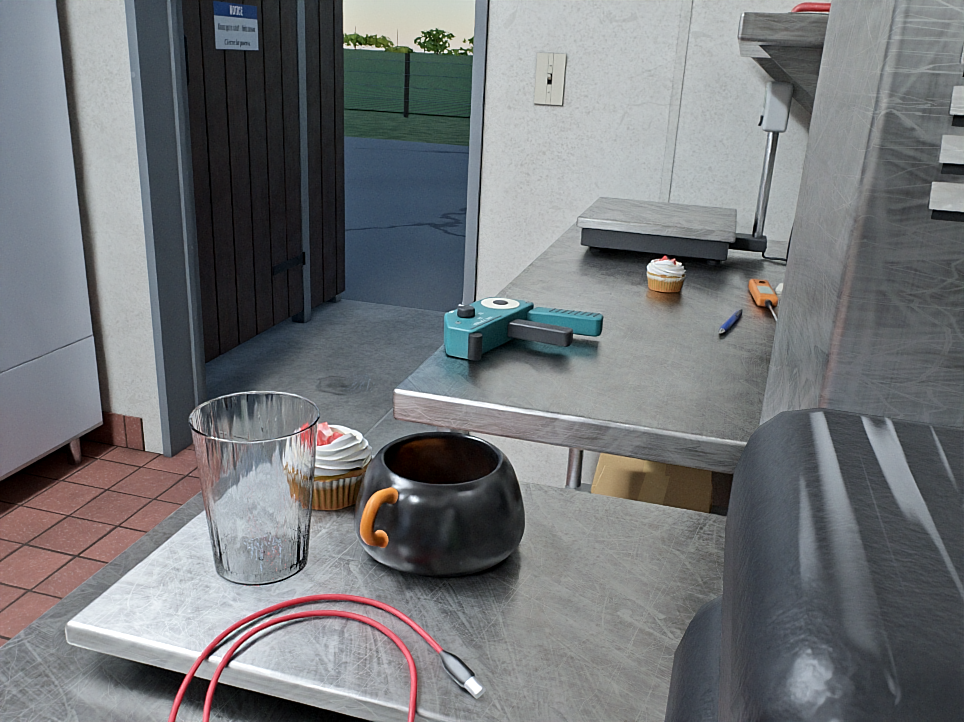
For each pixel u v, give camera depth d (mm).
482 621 514
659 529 626
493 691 458
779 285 1535
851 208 323
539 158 2119
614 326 1265
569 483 2233
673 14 1936
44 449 2439
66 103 2341
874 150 304
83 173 2490
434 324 4177
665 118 2010
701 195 2042
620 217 1731
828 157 421
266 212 3604
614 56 1998
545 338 1140
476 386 1009
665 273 1453
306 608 518
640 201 1944
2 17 2102
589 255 1716
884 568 54
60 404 2476
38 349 2365
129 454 2725
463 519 536
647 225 1683
